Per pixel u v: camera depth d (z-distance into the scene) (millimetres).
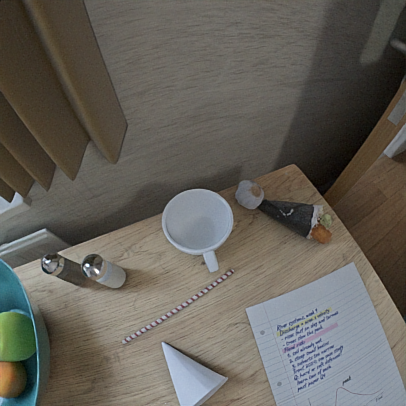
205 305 266
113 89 245
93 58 184
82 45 158
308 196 358
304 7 243
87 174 377
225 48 279
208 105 366
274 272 286
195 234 320
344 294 254
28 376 187
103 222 528
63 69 141
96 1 162
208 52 276
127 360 223
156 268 299
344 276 269
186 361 203
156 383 206
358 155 360
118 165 396
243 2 220
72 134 247
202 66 294
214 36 256
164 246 318
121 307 266
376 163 1385
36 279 285
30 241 373
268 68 338
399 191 1216
